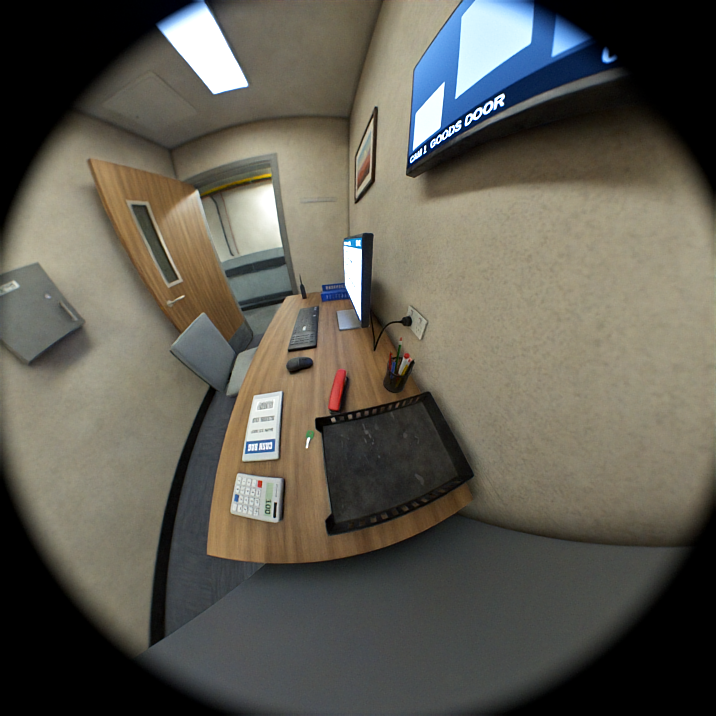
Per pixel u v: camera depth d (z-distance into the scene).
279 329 0.714
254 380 0.455
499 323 0.181
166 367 0.584
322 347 0.608
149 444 0.322
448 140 0.091
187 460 0.555
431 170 0.190
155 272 0.389
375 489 0.245
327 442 0.324
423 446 0.318
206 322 0.628
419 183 0.242
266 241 1.882
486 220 0.145
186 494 0.396
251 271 2.137
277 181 0.743
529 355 0.137
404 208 0.343
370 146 0.362
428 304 0.370
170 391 0.590
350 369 0.521
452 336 0.301
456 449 0.269
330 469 0.275
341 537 0.168
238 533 0.130
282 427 0.344
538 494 0.090
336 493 0.235
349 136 0.588
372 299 0.904
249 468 0.245
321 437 0.326
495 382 0.200
